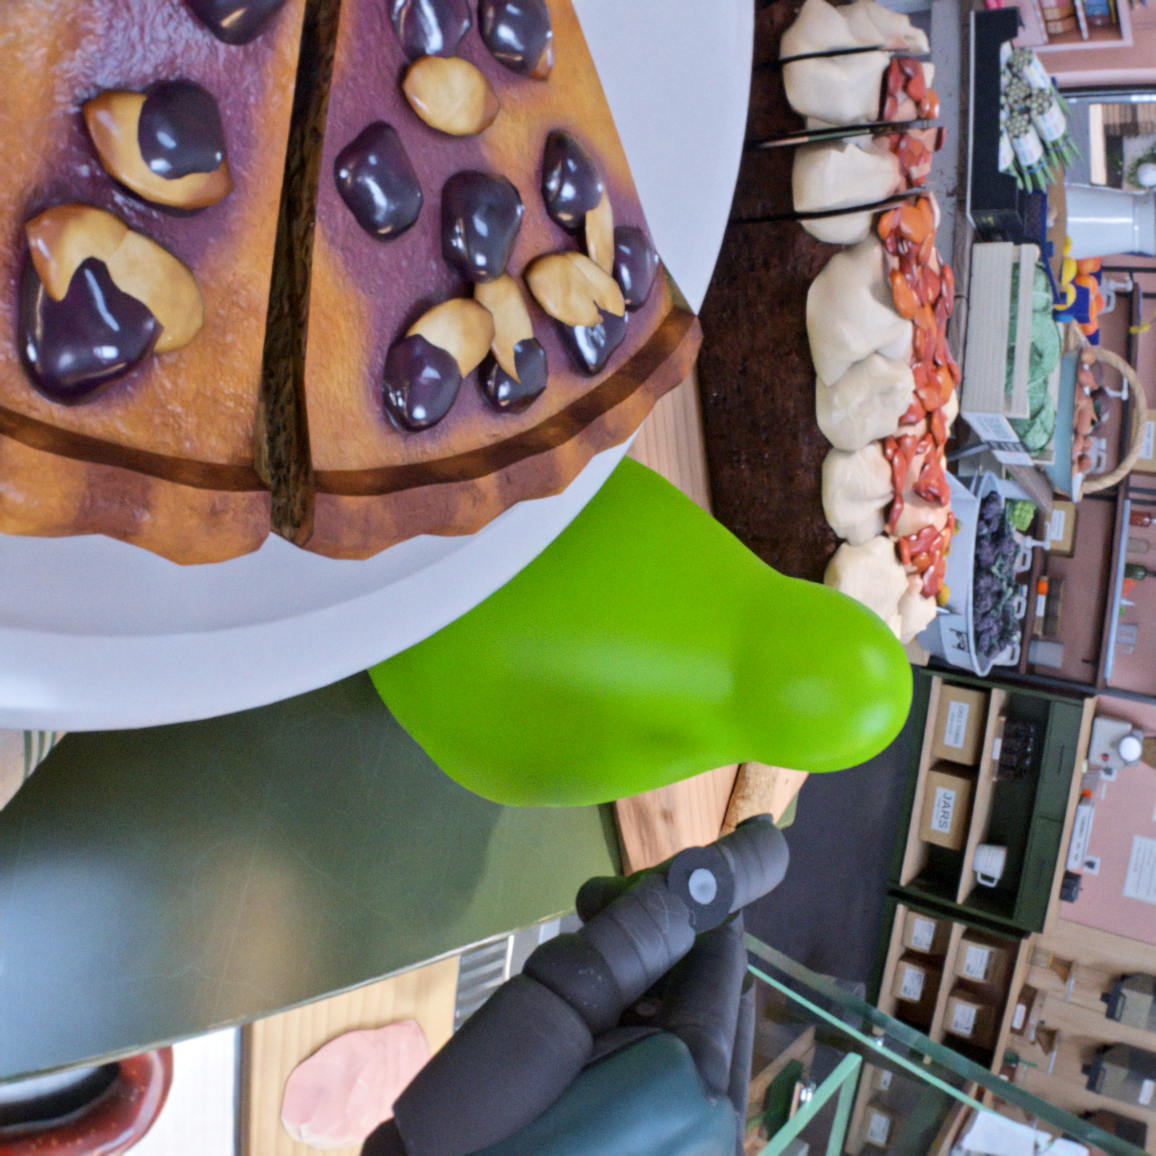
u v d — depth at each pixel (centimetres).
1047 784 369.0
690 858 17.8
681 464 35.9
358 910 29.4
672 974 18.1
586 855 40.4
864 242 29.9
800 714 19.2
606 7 16.2
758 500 35.6
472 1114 13.4
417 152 9.8
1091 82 414.3
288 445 9.4
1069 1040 389.4
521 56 10.6
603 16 16.2
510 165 11.1
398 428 10.2
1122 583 360.5
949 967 396.5
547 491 12.1
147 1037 22.9
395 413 10.1
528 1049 14.3
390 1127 13.8
